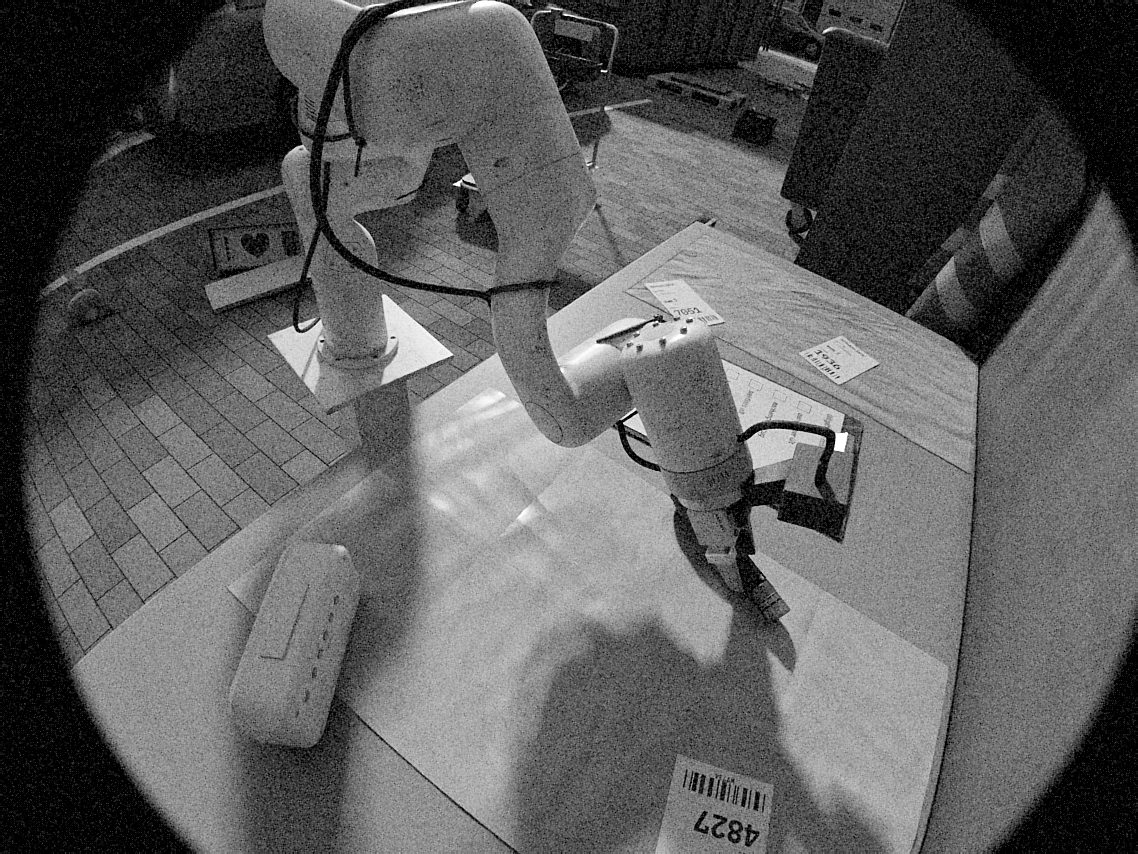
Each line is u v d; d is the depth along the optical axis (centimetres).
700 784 35.3
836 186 123.9
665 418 36.8
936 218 114.8
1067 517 41.0
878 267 129.4
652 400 36.5
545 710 37.3
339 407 70.4
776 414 65.5
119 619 112.3
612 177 371.1
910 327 90.9
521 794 33.1
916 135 107.1
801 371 73.8
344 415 86.9
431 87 27.9
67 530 123.4
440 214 285.3
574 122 460.8
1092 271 56.6
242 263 216.8
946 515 58.8
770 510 54.7
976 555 54.1
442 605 41.5
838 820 34.6
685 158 437.6
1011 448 59.1
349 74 27.7
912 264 124.1
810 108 293.6
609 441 57.6
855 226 126.9
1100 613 30.6
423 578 42.8
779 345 77.6
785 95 831.3
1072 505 41.1
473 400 58.3
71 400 153.8
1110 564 32.1
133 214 243.2
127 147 310.8
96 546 123.1
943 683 43.5
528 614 42.3
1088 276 57.4
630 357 36.3
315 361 75.1
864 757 38.1
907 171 112.7
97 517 128.8
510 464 52.8
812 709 40.4
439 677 37.6
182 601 37.3
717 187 397.3
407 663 37.8
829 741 38.7
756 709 39.7
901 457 64.6
